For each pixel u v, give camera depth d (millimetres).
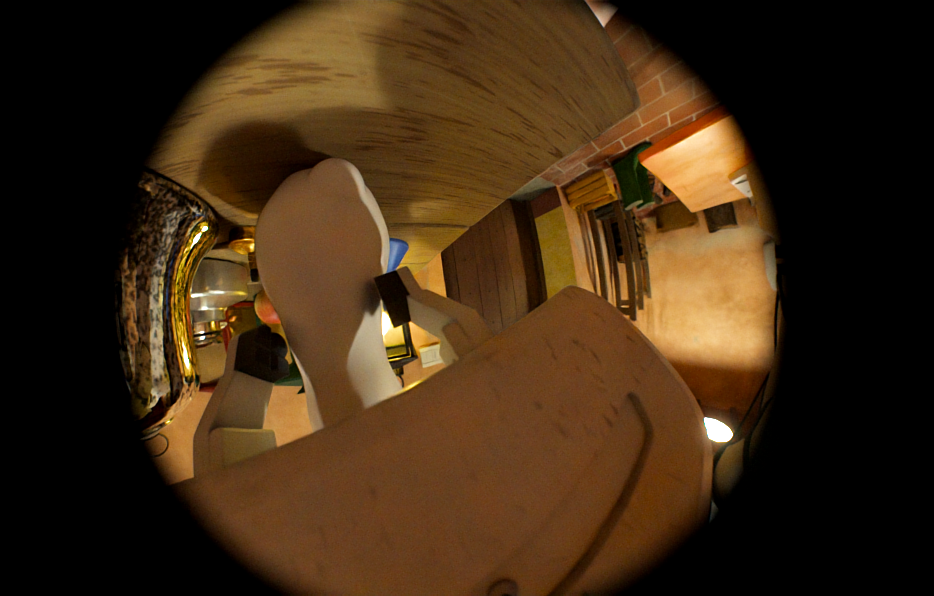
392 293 56
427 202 108
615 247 1505
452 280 1059
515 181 91
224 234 65
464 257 1099
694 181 91
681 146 59
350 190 52
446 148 62
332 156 52
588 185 1002
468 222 153
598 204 1062
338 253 51
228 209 50
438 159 68
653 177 757
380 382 61
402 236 164
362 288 60
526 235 1376
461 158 69
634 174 640
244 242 71
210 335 105
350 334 56
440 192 98
